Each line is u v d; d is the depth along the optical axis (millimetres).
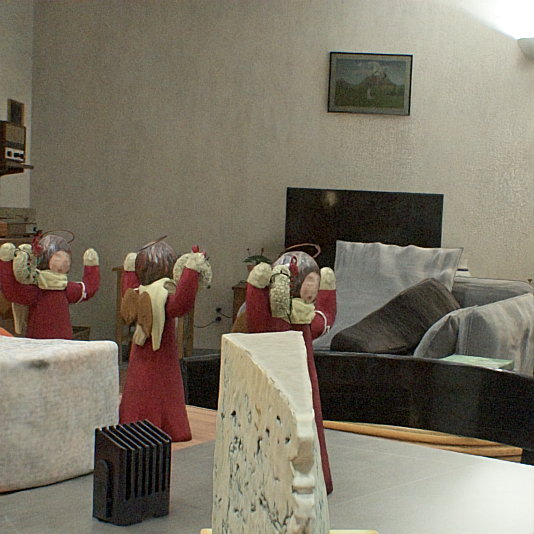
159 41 6124
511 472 735
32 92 6173
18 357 628
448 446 2051
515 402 1175
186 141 6160
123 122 6166
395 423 1285
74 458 661
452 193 6124
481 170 6108
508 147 6092
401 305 3722
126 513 570
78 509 598
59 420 648
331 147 6131
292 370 369
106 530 561
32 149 6198
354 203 5918
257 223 6180
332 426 2150
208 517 594
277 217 6173
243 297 5722
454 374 1252
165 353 798
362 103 6092
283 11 6084
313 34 6087
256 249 6191
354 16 6071
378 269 3930
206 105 6140
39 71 6163
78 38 6140
